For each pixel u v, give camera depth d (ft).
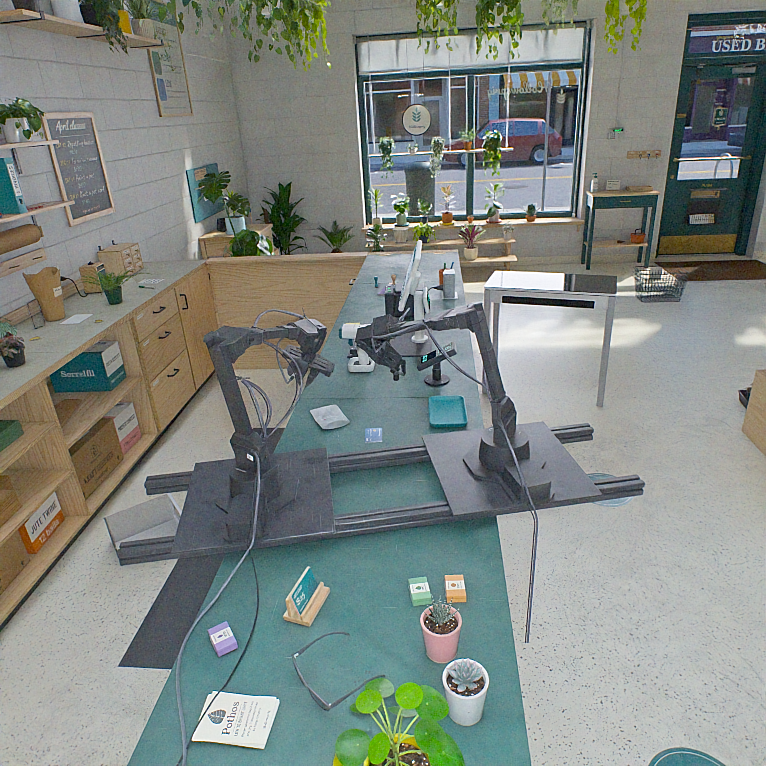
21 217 9.503
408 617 3.828
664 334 15.856
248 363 15.168
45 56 11.066
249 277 14.152
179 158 16.925
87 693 6.722
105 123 13.120
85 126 12.301
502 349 15.516
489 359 4.742
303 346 5.219
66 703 6.613
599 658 6.787
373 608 3.914
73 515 9.317
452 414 6.287
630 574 7.963
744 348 14.705
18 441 8.065
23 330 9.854
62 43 11.578
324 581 4.167
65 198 11.590
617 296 19.092
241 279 14.192
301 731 3.148
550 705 6.289
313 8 17.275
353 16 20.176
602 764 5.682
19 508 8.039
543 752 5.829
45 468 8.951
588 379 13.578
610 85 20.380
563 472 4.962
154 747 3.103
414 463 5.491
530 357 14.930
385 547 4.458
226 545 4.351
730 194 22.287
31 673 7.007
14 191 9.356
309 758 3.011
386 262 12.761
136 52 14.489
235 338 4.184
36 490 8.440
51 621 7.751
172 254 16.440
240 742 3.078
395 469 5.418
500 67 21.024
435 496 5.008
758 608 7.292
